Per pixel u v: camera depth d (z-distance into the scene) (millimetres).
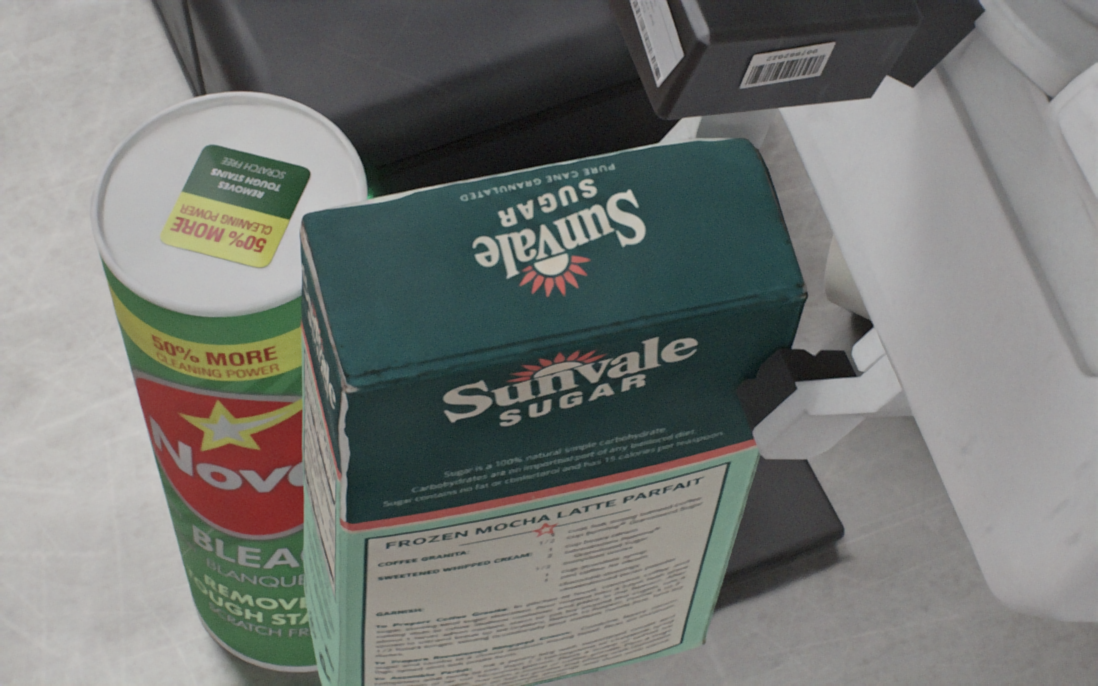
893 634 855
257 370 729
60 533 883
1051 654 850
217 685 853
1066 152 514
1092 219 511
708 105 492
